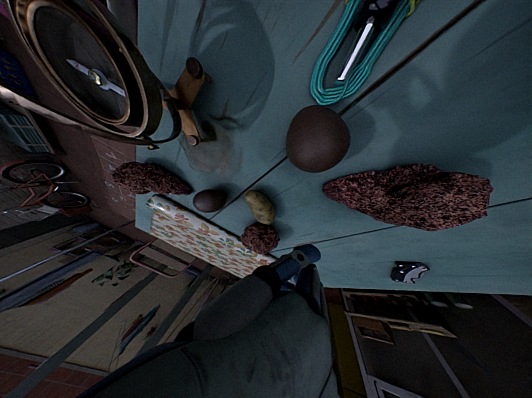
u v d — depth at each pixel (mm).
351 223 205
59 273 1605
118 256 3208
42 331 2261
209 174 217
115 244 3554
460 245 179
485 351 866
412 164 130
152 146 106
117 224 3089
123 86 74
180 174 237
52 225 2725
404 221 113
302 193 191
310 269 85
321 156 100
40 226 2538
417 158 125
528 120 93
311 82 107
